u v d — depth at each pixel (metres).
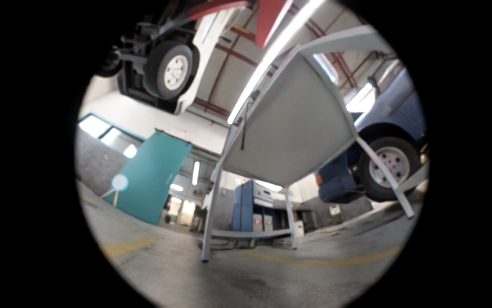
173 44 0.469
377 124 0.559
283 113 0.519
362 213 1.680
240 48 2.367
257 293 0.134
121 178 0.942
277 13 0.397
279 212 2.935
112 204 0.725
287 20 1.457
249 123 0.531
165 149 2.119
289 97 0.448
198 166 4.078
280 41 1.590
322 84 0.371
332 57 2.169
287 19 1.427
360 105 2.486
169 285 0.089
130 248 0.147
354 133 0.535
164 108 1.370
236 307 0.076
